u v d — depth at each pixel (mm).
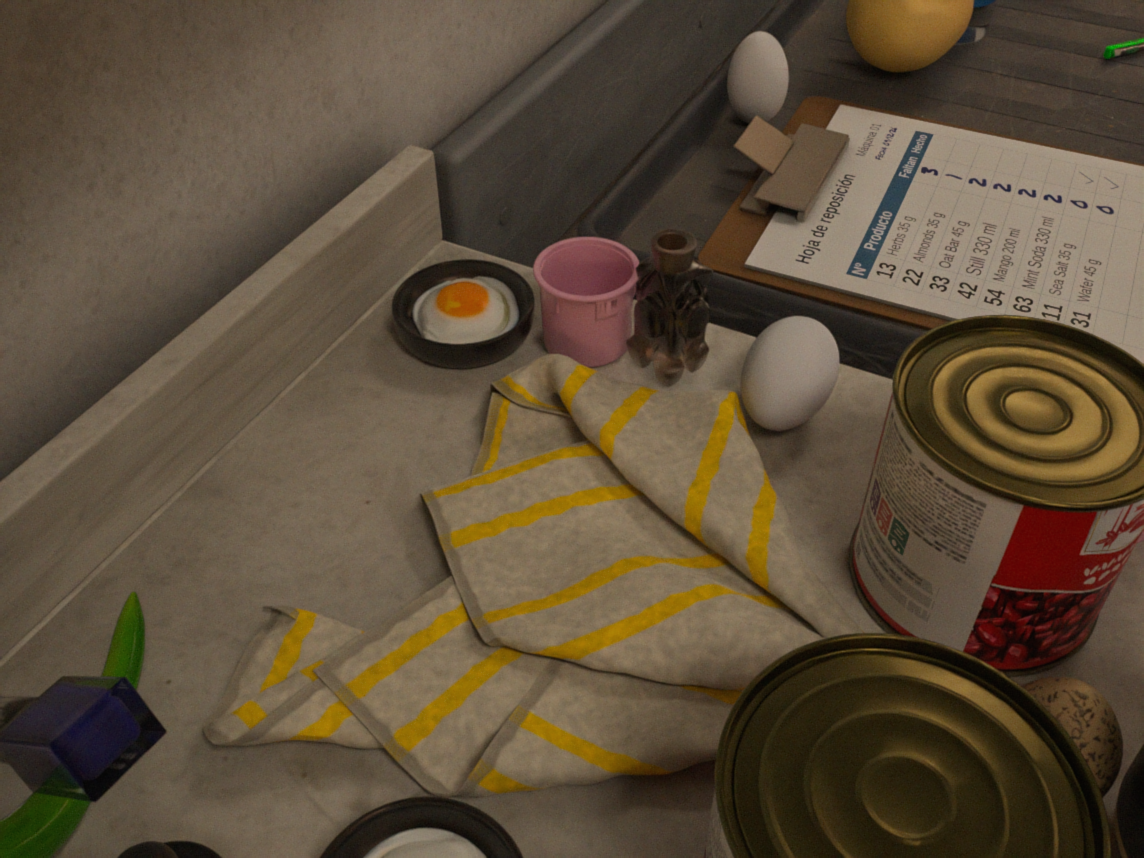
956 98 809
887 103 806
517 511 455
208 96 467
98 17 406
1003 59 854
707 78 955
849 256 662
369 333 559
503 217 693
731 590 416
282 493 481
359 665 403
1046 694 350
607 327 522
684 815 375
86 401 461
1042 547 362
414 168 568
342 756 391
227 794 381
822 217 691
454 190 635
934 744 293
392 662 404
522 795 380
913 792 283
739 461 460
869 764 289
